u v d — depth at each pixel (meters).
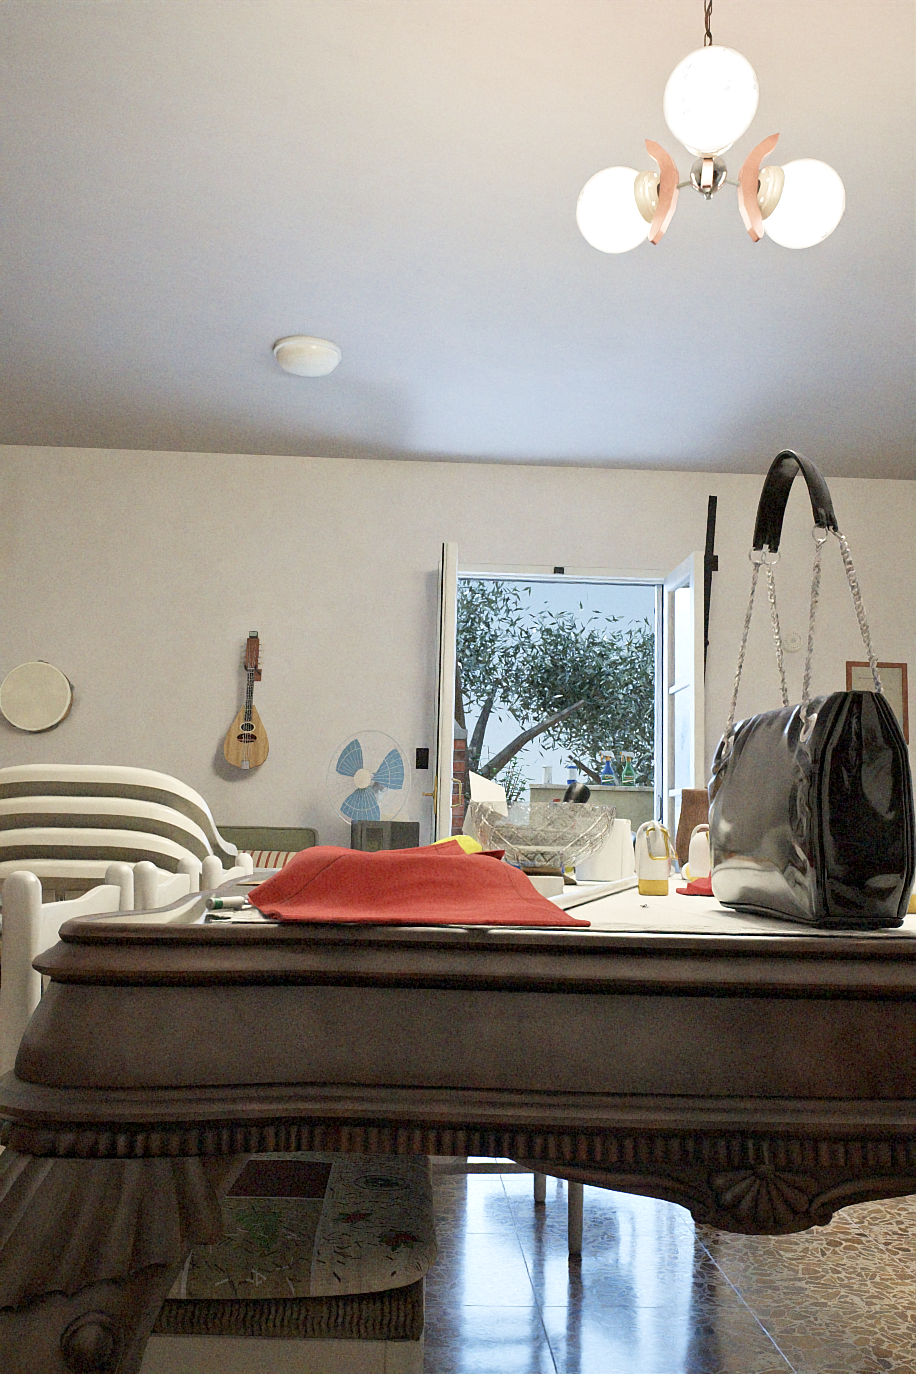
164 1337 1.037
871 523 5.732
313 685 5.500
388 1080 0.833
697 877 1.735
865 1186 0.819
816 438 5.214
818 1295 2.267
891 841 0.965
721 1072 0.830
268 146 3.108
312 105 2.929
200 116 2.986
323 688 5.500
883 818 0.970
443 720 4.946
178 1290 1.032
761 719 1.150
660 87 2.826
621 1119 0.804
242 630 5.518
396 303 3.998
